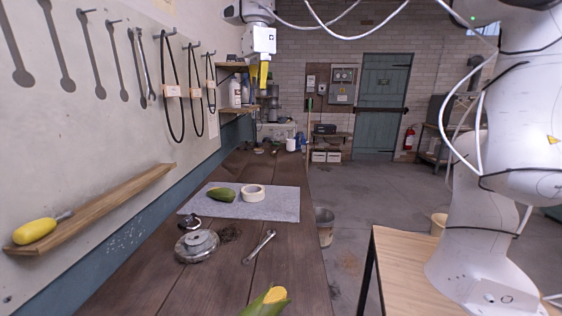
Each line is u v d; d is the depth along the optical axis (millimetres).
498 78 380
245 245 665
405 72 3714
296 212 842
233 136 1853
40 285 402
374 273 1602
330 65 3710
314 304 482
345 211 2432
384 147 4162
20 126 366
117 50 566
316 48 3658
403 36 3527
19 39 362
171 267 579
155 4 749
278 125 3024
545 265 1694
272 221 789
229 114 1711
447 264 490
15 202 362
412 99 3832
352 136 3749
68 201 450
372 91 3845
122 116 589
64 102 436
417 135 4032
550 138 327
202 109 1033
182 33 941
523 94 350
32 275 389
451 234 480
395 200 2693
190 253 601
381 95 3839
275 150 1666
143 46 665
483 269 444
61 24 427
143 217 717
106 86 535
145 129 685
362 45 3603
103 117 529
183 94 923
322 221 2024
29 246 351
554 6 298
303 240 690
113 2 549
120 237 620
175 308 470
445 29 3463
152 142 722
